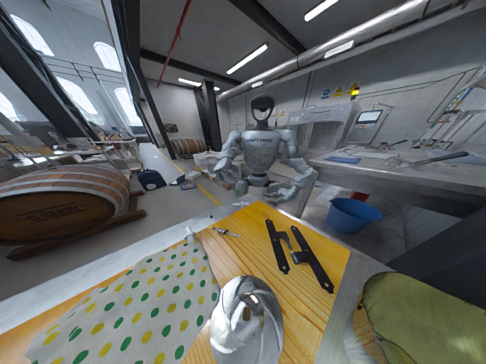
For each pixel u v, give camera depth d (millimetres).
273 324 166
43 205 761
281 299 193
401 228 891
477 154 637
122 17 1717
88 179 938
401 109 2174
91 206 911
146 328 158
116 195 1022
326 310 181
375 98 2347
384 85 2209
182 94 4428
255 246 284
